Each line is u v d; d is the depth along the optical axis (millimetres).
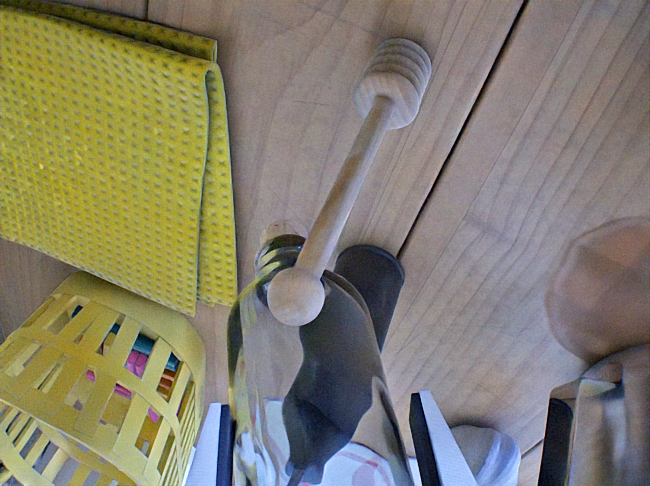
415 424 139
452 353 307
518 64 195
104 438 284
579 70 188
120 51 219
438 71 206
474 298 276
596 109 196
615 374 248
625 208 218
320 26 208
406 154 234
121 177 275
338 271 267
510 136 215
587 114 198
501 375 308
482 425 344
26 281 396
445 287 277
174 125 242
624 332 259
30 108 262
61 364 415
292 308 133
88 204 296
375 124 178
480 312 281
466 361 308
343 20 204
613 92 189
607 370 254
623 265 235
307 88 228
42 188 299
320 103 231
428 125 223
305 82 226
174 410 332
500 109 209
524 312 272
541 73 194
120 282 332
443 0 188
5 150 288
